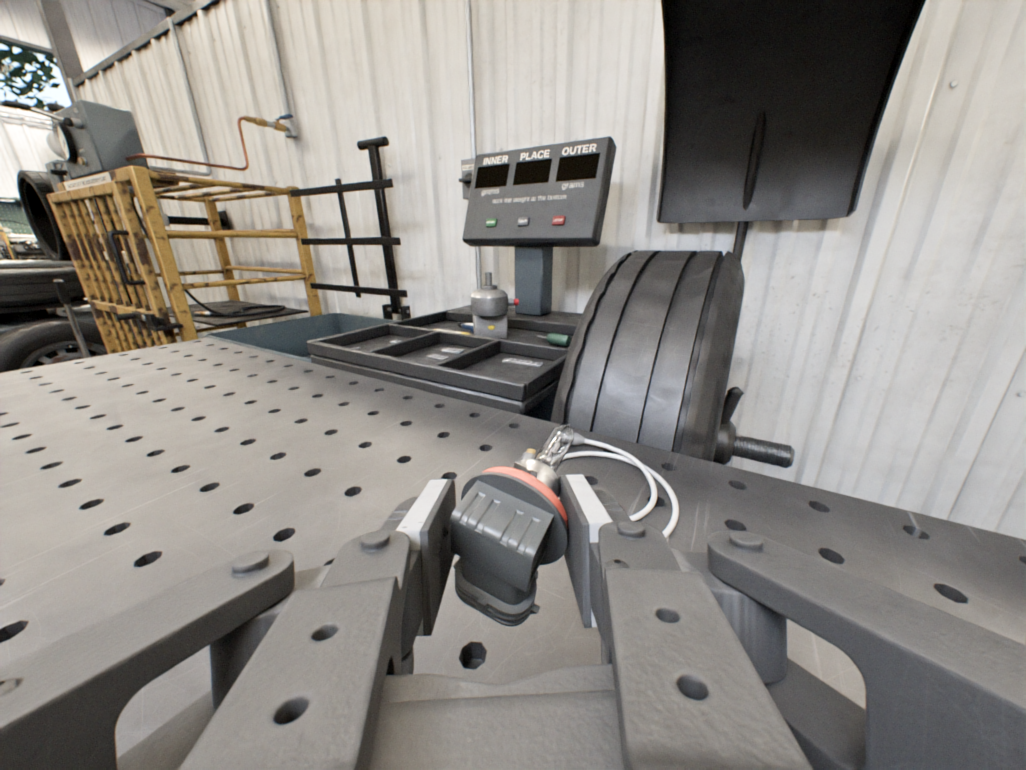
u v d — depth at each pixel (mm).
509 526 89
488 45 1148
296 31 1524
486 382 581
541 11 1061
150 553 231
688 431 395
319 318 1705
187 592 56
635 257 566
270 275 2113
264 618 58
